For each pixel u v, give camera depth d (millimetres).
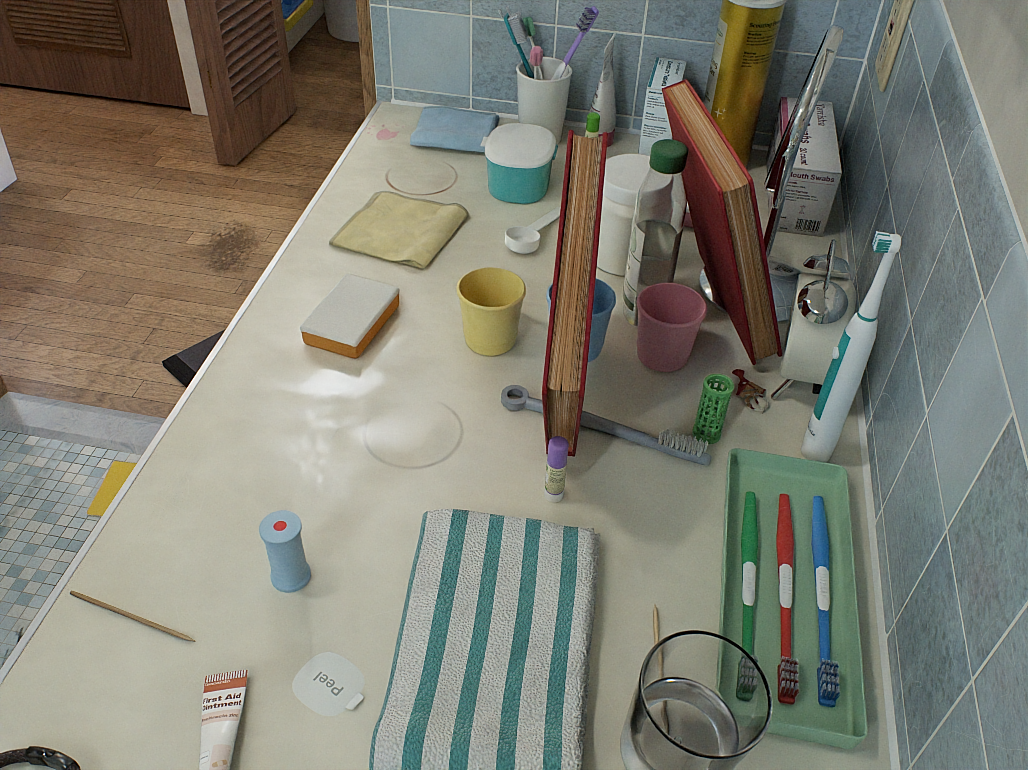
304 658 677
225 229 2559
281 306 967
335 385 884
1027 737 459
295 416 853
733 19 1059
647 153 1163
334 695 657
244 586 720
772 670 678
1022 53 628
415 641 670
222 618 699
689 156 867
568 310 666
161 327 2255
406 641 671
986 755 501
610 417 865
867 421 857
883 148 968
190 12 2473
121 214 2596
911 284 785
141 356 2178
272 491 789
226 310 2309
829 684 654
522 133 1122
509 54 1219
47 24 2912
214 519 765
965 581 567
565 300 669
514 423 855
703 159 804
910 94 891
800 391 898
